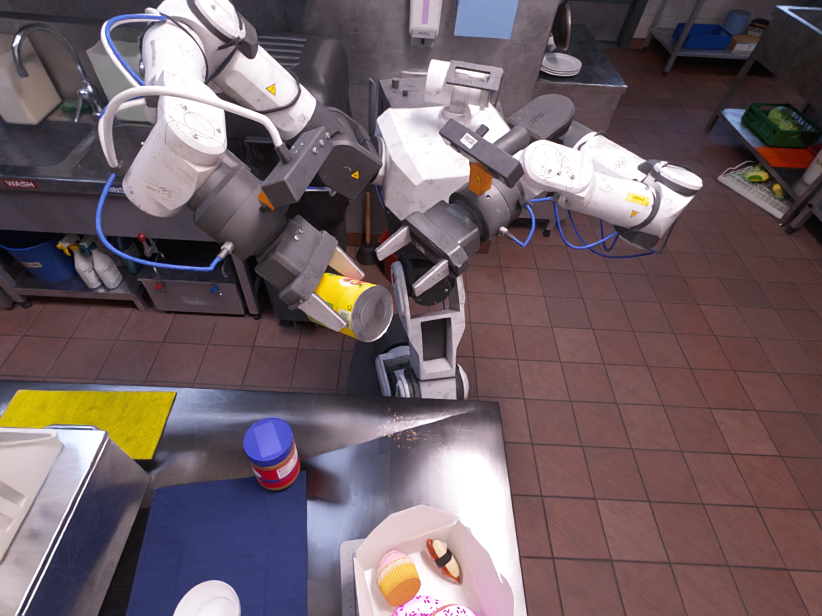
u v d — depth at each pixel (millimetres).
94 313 2142
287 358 2034
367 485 792
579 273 2498
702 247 2698
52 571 558
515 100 1888
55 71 1822
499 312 2280
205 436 834
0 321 2085
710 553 1603
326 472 803
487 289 2381
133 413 853
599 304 2353
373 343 1882
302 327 2156
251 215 491
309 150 462
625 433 1885
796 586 1555
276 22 1687
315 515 756
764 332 2288
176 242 2110
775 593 1536
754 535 1652
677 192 716
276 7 1650
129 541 718
